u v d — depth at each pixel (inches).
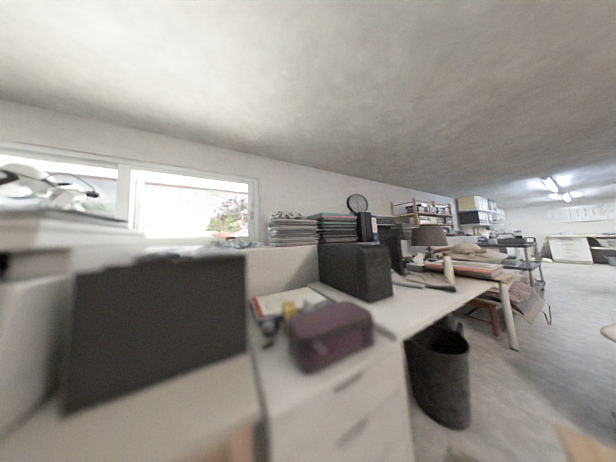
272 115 34.91
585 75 28.27
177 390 11.79
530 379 34.22
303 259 39.58
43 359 11.00
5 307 9.19
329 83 28.10
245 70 25.47
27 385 10.12
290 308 19.85
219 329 14.44
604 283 91.77
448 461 18.52
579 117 38.88
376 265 27.02
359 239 52.22
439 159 58.34
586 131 44.59
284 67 25.23
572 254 145.63
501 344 45.13
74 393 10.26
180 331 13.13
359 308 19.38
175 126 37.19
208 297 14.33
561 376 34.66
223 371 13.36
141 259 14.05
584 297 74.03
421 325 20.06
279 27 20.44
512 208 190.91
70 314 10.56
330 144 46.55
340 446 12.82
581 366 37.01
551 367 37.02
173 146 40.76
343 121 37.47
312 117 35.89
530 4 19.15
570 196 132.64
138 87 27.63
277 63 24.62
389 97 31.38
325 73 26.37
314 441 11.65
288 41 21.92
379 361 15.72
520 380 34.07
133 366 11.64
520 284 57.82
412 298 27.26
